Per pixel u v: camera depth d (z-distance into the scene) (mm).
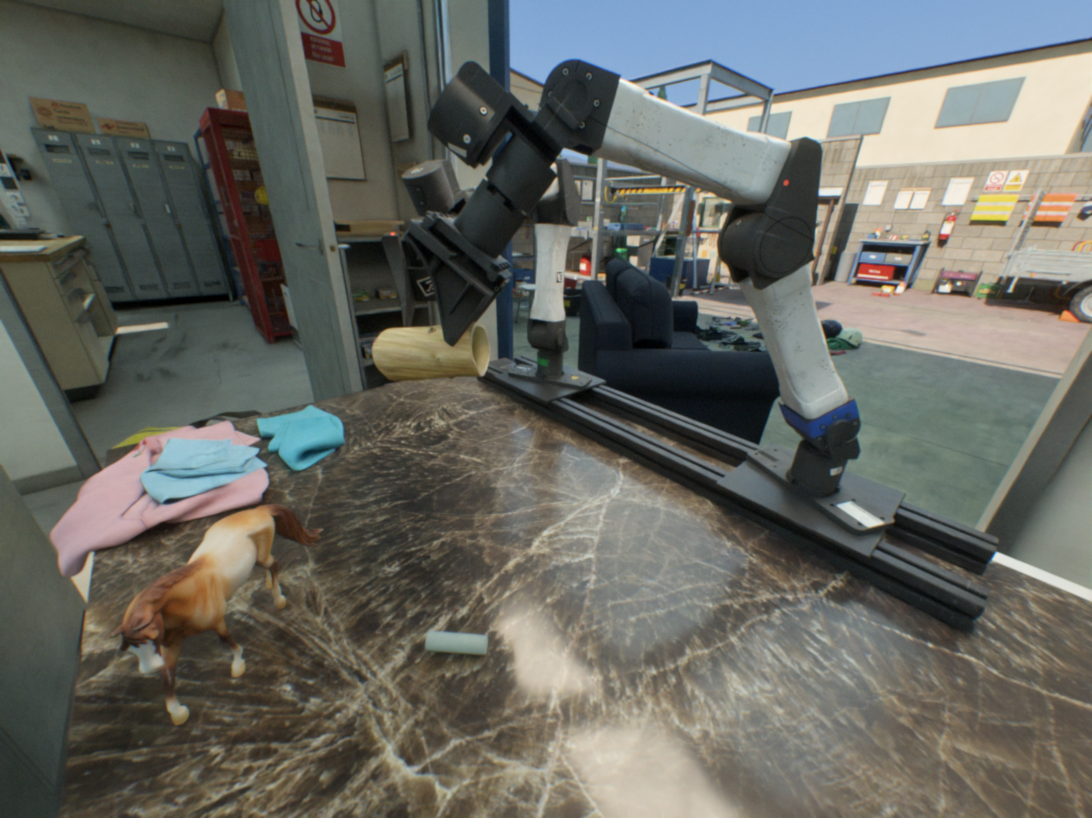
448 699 383
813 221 419
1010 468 896
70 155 4373
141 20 4544
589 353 2063
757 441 1947
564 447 806
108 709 369
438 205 576
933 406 2964
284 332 4019
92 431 2352
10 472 1779
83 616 1173
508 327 2580
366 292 2368
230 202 3624
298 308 2092
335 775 330
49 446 1829
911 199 8115
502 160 399
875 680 408
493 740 354
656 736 360
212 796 316
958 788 331
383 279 2497
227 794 317
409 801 316
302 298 1937
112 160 4568
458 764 338
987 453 2366
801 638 448
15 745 742
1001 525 776
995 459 2307
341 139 2122
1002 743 361
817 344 500
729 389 1769
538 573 521
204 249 5299
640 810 314
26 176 4554
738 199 441
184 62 5024
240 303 5497
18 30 4232
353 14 2014
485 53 1806
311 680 396
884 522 539
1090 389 656
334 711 372
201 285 5395
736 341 4343
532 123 377
